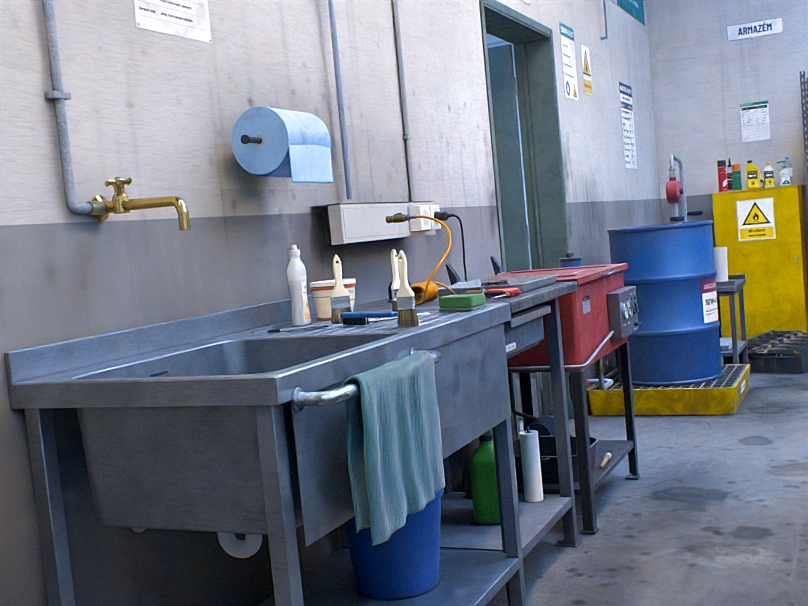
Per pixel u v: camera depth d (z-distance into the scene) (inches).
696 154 312.20
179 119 95.03
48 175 79.35
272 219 109.02
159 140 92.15
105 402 70.52
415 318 91.45
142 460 71.82
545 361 138.14
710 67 307.69
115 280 85.77
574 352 136.26
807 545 125.70
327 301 107.79
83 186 82.85
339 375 71.87
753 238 290.87
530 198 217.13
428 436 78.01
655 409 213.22
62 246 80.32
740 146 306.49
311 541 67.59
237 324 100.84
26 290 76.64
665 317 214.56
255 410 65.79
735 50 304.14
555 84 213.12
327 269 119.53
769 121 302.07
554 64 213.24
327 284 107.37
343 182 124.39
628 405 164.84
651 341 216.29
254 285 105.14
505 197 217.67
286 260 111.20
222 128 101.37
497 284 129.90
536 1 204.66
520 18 193.15
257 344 92.65
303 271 104.68
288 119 98.82
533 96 214.42
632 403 163.80
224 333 98.73
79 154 82.62
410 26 145.76
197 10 98.50
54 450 75.21
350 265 124.91
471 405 95.68
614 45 268.98
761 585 114.06
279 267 109.80
